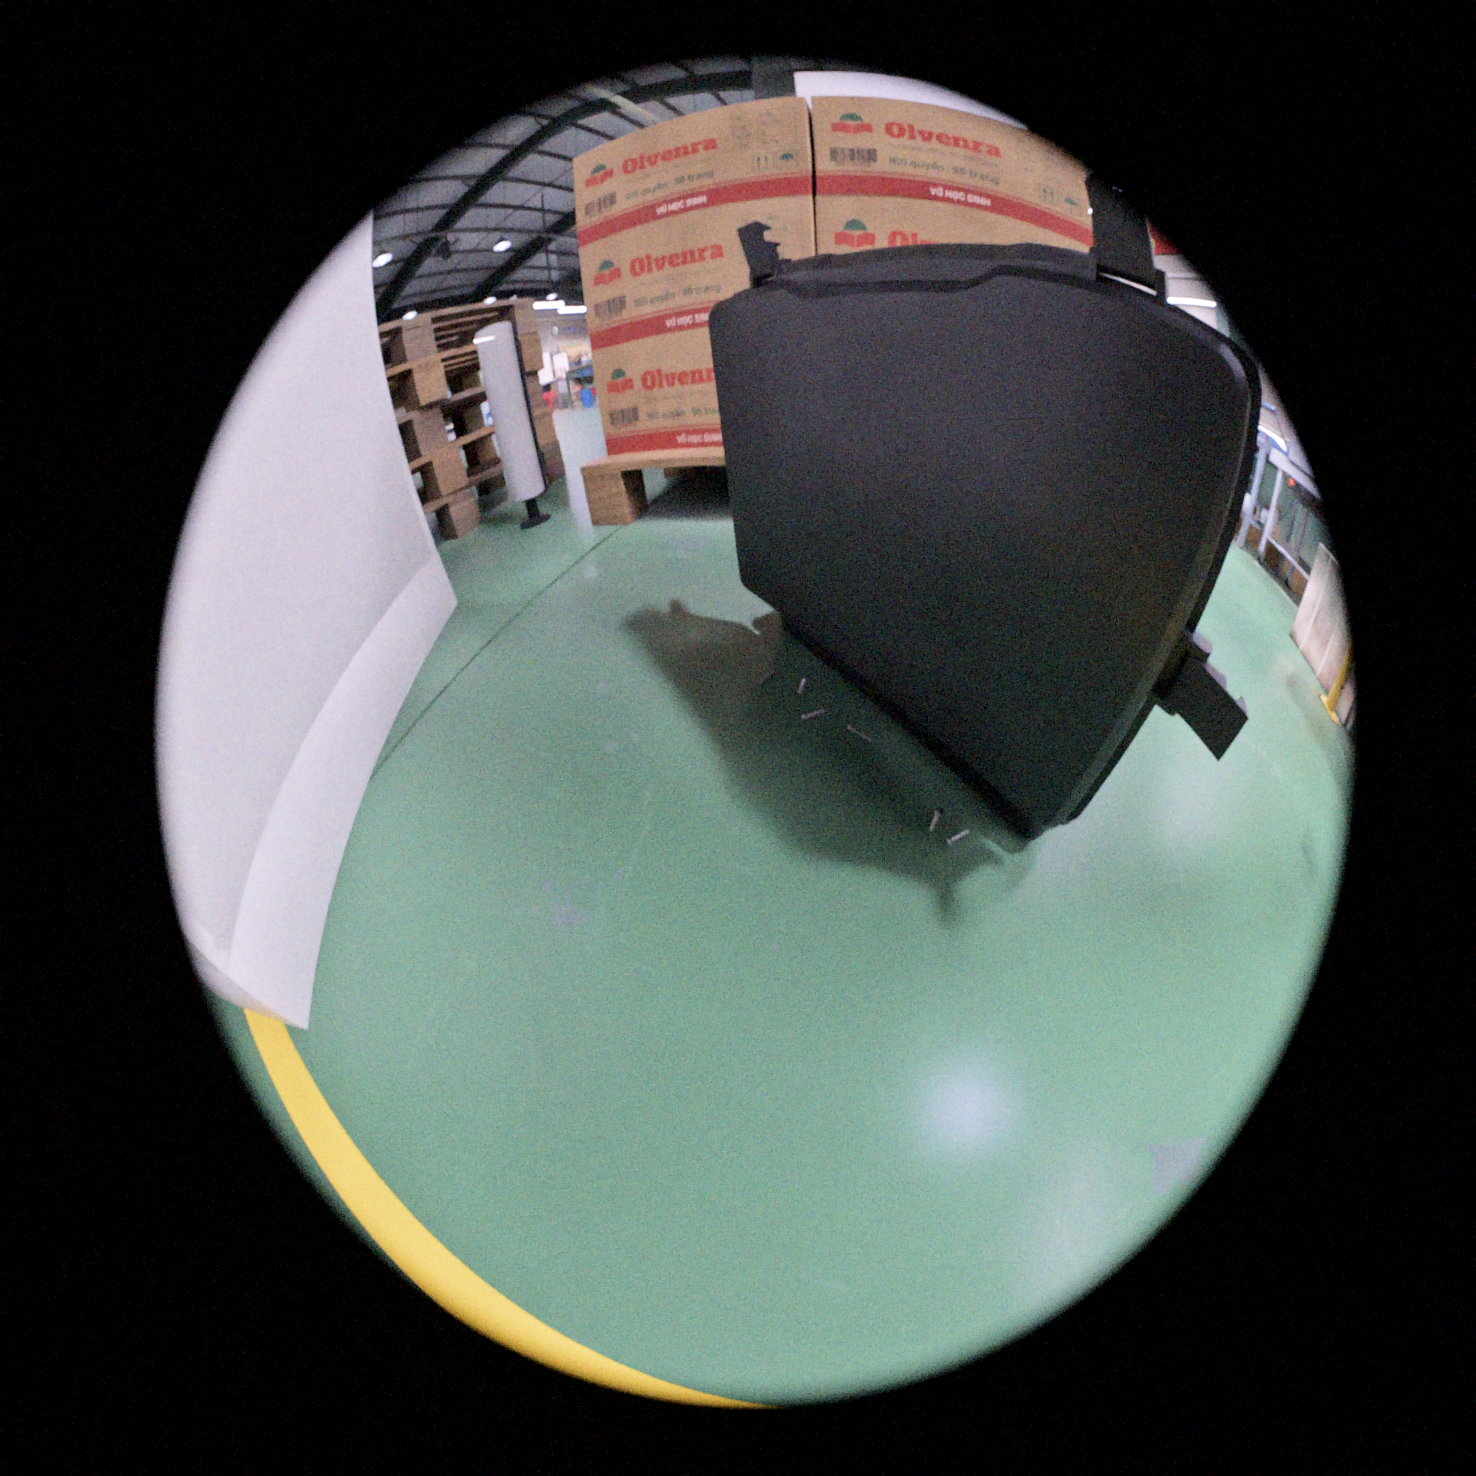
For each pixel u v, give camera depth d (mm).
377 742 425
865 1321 99
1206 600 114
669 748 411
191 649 110
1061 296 88
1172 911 240
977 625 221
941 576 228
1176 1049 162
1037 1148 157
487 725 450
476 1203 139
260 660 217
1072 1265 81
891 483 225
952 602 230
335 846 310
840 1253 137
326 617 331
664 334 641
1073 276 79
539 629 591
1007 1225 126
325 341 207
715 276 544
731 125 300
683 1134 194
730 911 298
